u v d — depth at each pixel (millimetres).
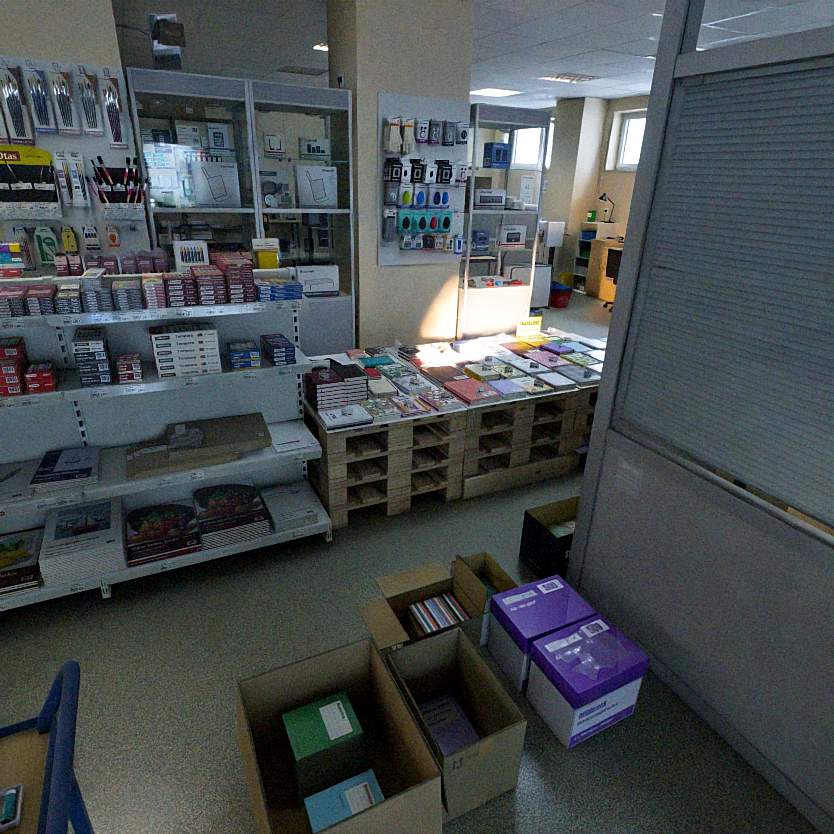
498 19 4567
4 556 2375
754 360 1662
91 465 2349
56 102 3242
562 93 8375
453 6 4088
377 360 3659
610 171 9003
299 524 2703
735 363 1715
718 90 1636
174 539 2530
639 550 2144
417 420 2933
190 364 2350
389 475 2976
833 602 1521
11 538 2489
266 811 1310
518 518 3104
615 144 8990
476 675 1841
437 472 3259
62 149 3381
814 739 1629
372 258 4538
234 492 2834
